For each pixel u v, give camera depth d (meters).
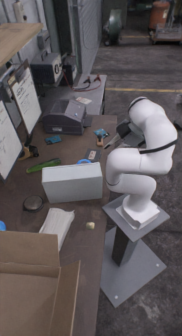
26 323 0.702
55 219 0.910
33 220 0.969
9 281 0.793
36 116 1.078
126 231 0.892
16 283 0.787
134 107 0.643
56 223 0.893
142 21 6.412
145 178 0.741
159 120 0.552
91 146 1.305
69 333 0.443
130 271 1.580
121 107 3.165
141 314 1.405
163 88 3.510
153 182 0.737
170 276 1.556
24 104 0.930
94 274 0.800
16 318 0.713
